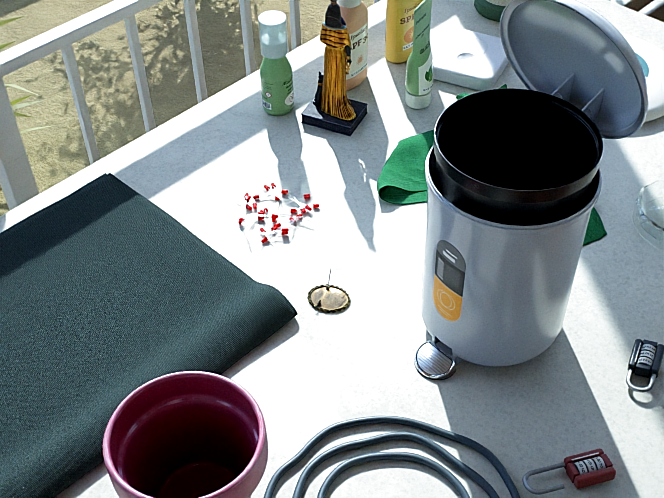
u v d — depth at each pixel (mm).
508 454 936
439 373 1001
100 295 1092
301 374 1012
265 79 1307
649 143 1288
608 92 902
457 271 916
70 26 1343
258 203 1212
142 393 847
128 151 1294
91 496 909
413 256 1138
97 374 1008
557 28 893
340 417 971
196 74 1574
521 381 1000
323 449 943
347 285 1105
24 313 1073
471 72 1376
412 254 1141
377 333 1051
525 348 976
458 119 929
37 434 953
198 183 1243
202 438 902
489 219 856
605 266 1121
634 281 1102
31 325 1060
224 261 1125
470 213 865
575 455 918
